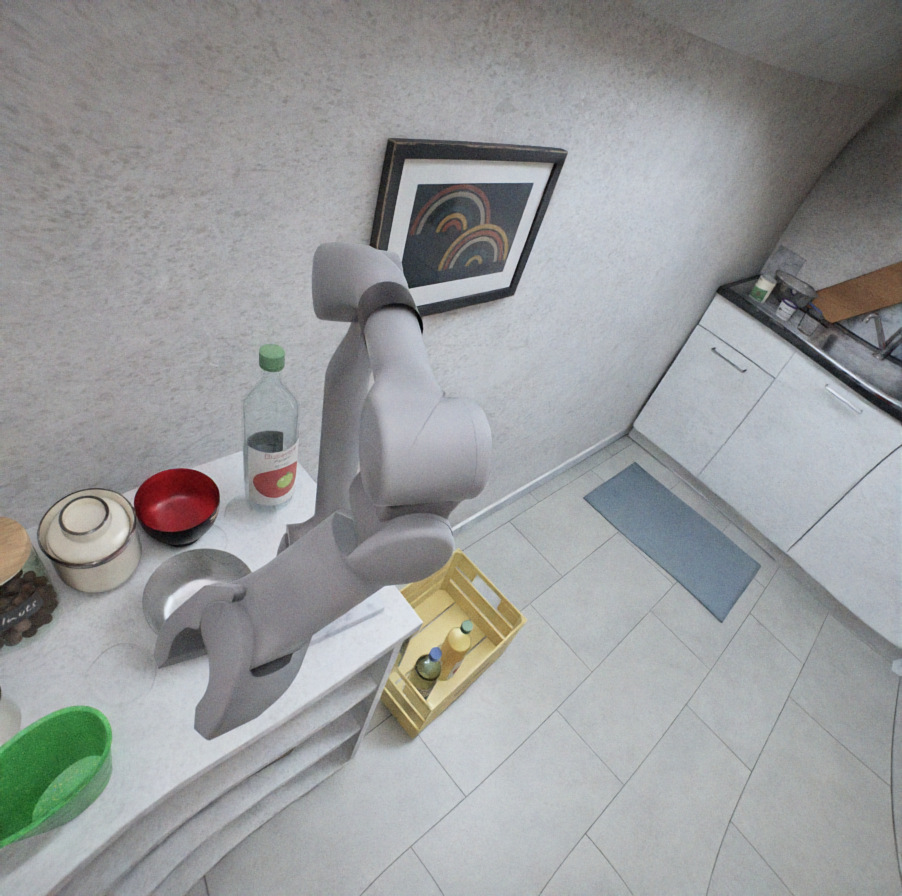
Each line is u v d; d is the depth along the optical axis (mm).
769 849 1461
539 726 1558
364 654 710
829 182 2143
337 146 652
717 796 1516
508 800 1383
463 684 1412
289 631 369
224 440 863
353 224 752
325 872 1160
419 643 1633
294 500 857
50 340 561
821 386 1933
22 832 432
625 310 1646
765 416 2142
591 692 1677
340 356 502
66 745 508
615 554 2129
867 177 2068
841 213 2145
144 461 776
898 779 1743
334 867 1171
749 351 2107
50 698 568
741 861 1417
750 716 1743
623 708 1663
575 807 1406
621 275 1459
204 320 692
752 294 2105
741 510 2354
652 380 2420
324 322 838
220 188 587
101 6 439
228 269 667
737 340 2129
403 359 330
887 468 1840
